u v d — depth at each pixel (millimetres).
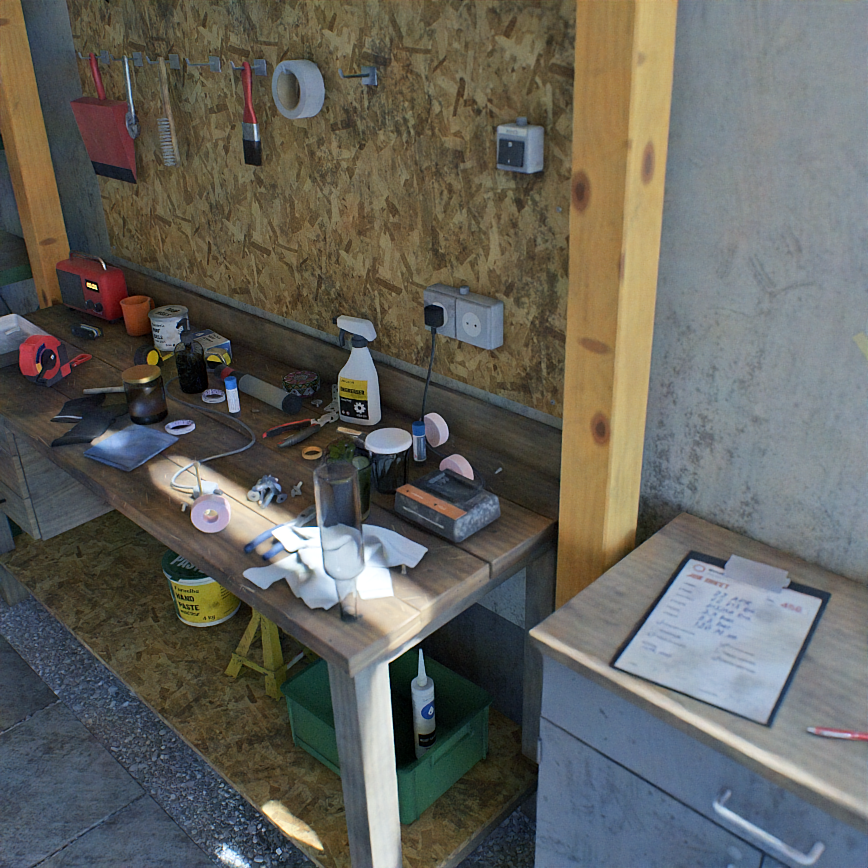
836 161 1236
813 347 1357
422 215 1808
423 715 1991
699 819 1244
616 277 1322
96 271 2598
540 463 1817
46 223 2768
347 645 1380
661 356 1557
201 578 2417
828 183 1255
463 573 1534
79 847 2095
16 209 3305
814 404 1389
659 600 1385
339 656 1369
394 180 1828
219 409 2119
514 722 2163
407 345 1982
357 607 1461
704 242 1423
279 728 2164
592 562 1565
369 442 1725
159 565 2769
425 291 1813
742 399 1476
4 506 2522
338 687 1474
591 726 1336
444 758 1913
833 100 1209
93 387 2255
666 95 1254
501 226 1674
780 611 1349
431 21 1615
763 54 1253
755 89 1279
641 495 1699
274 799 1977
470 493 1658
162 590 2657
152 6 2203
